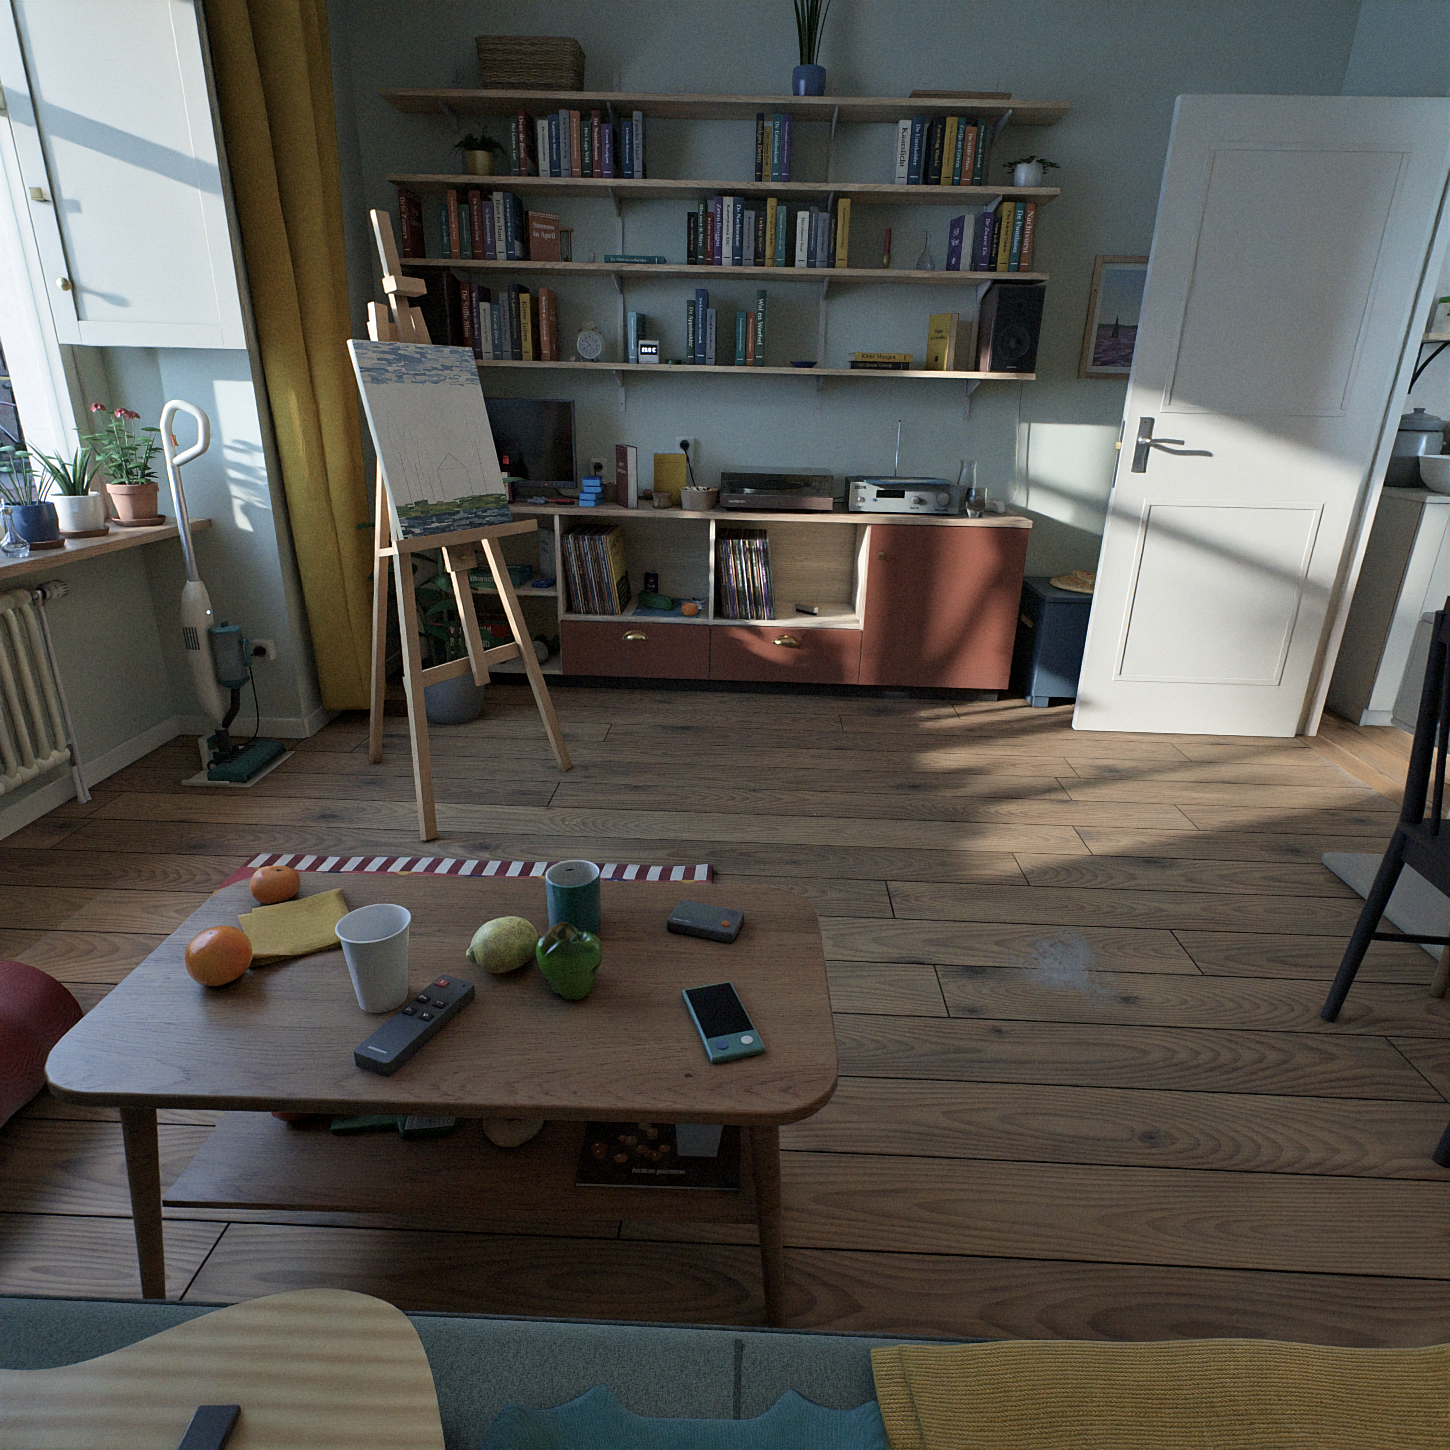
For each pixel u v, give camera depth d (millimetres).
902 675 3631
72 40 2317
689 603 3634
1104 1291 1283
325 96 2689
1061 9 3219
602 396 3715
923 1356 727
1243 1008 1887
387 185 3476
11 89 2332
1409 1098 1655
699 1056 1102
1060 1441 674
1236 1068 1717
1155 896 2301
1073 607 3513
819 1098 1045
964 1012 1851
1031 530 3846
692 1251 1326
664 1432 686
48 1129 1511
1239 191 2800
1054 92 3304
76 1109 1553
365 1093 1032
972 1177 1463
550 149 3231
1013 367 3402
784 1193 1425
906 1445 671
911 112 3208
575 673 3672
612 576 3581
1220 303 2908
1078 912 2221
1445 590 3342
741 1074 1075
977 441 3729
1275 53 3244
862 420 3715
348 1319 672
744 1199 1194
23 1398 617
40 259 2528
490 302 3560
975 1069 1696
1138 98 3303
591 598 3609
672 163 3420
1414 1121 1603
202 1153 1244
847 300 3562
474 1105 1023
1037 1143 1533
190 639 2718
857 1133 1543
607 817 2644
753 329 3410
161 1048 1094
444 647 3745
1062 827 2656
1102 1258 1332
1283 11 3201
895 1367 725
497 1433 646
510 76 3154
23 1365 730
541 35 3294
